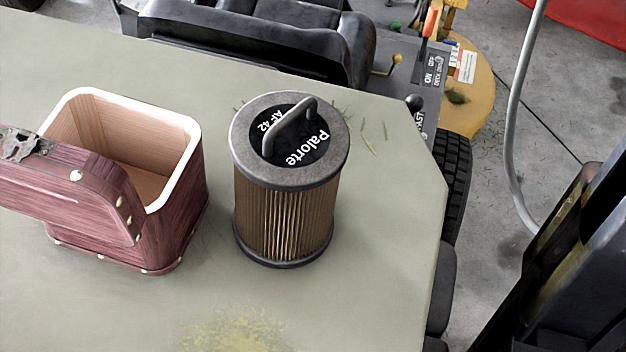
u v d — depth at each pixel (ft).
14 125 2.874
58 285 2.476
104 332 2.387
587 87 8.677
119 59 3.129
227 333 2.405
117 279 2.505
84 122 2.562
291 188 2.111
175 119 2.412
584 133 8.232
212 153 2.860
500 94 8.500
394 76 6.074
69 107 2.447
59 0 8.937
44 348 2.341
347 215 2.730
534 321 3.462
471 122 7.525
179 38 4.176
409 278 2.588
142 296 2.474
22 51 3.117
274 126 2.083
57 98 2.973
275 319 2.457
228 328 2.426
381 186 2.822
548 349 3.411
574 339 3.451
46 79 3.031
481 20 9.266
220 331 2.418
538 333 3.457
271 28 4.008
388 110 3.061
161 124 2.465
